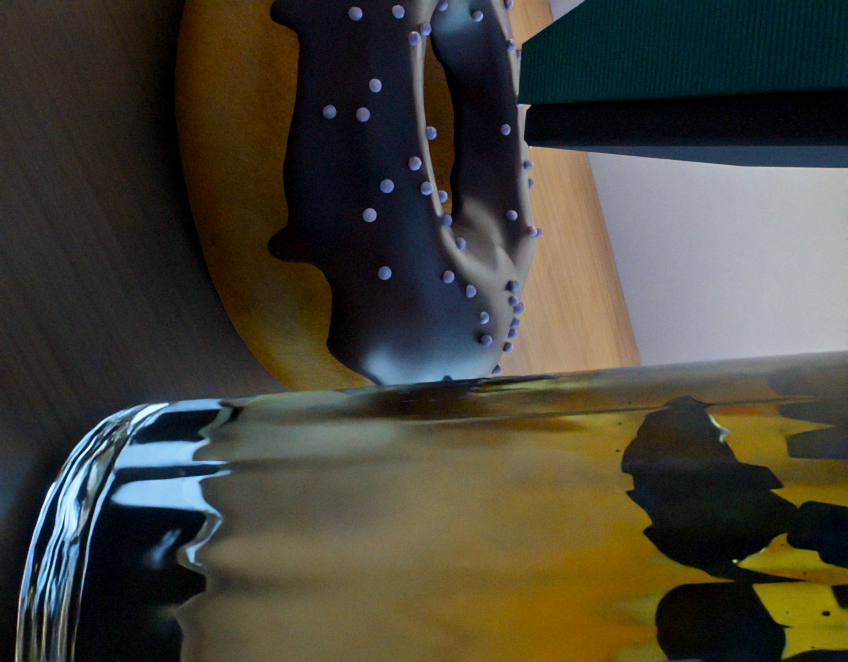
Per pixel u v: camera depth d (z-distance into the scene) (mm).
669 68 68
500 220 313
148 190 266
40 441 232
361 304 266
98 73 254
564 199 520
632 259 584
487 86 316
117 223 256
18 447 227
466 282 282
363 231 260
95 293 249
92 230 249
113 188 256
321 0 257
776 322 589
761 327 592
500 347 302
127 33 263
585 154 551
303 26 256
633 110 72
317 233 258
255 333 274
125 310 257
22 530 227
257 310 269
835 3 59
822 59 59
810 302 580
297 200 256
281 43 256
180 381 272
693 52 67
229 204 261
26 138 234
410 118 265
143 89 267
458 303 280
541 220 493
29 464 229
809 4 60
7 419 225
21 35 235
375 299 266
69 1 247
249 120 256
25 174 233
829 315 582
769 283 578
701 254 576
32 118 236
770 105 63
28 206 233
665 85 68
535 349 477
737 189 554
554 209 508
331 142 255
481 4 306
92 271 248
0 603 221
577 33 75
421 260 269
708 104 67
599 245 562
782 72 61
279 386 309
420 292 271
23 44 235
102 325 250
